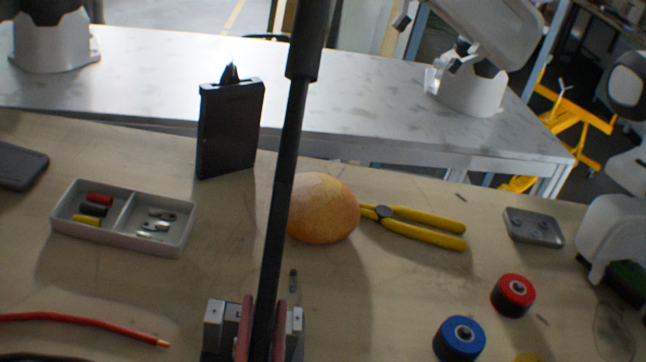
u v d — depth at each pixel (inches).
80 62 32.13
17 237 17.77
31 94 28.03
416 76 42.84
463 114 38.15
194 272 18.63
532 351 18.39
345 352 16.96
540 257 23.70
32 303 15.51
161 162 23.98
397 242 22.60
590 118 88.49
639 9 164.39
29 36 29.36
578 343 19.10
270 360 11.53
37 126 24.23
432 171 85.59
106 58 34.04
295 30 13.12
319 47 13.14
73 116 27.71
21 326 14.62
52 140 23.52
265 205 22.92
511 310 19.51
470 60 20.23
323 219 20.19
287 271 19.74
